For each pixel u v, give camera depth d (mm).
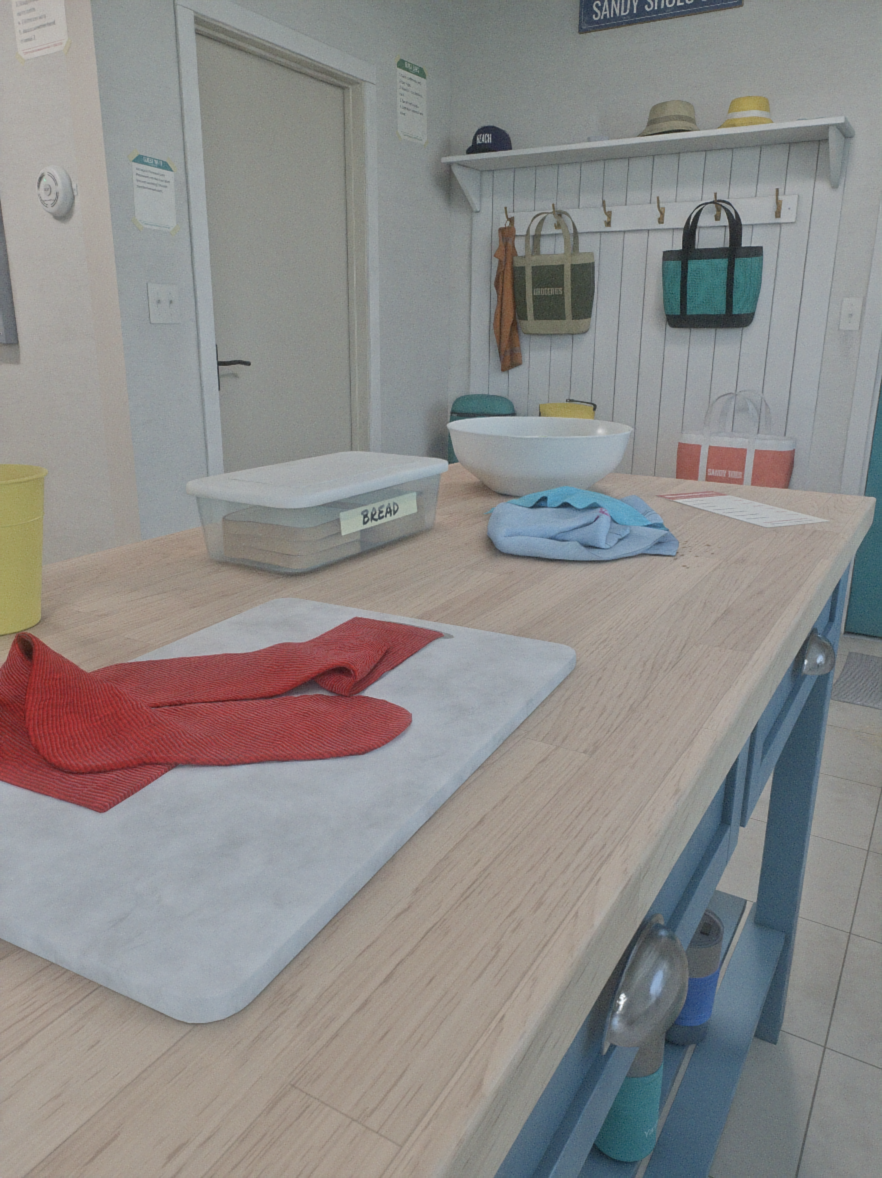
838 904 1794
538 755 475
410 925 339
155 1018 292
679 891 600
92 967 305
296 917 326
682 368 3455
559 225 3540
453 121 3707
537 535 905
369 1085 267
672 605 735
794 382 3257
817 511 1122
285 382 3188
